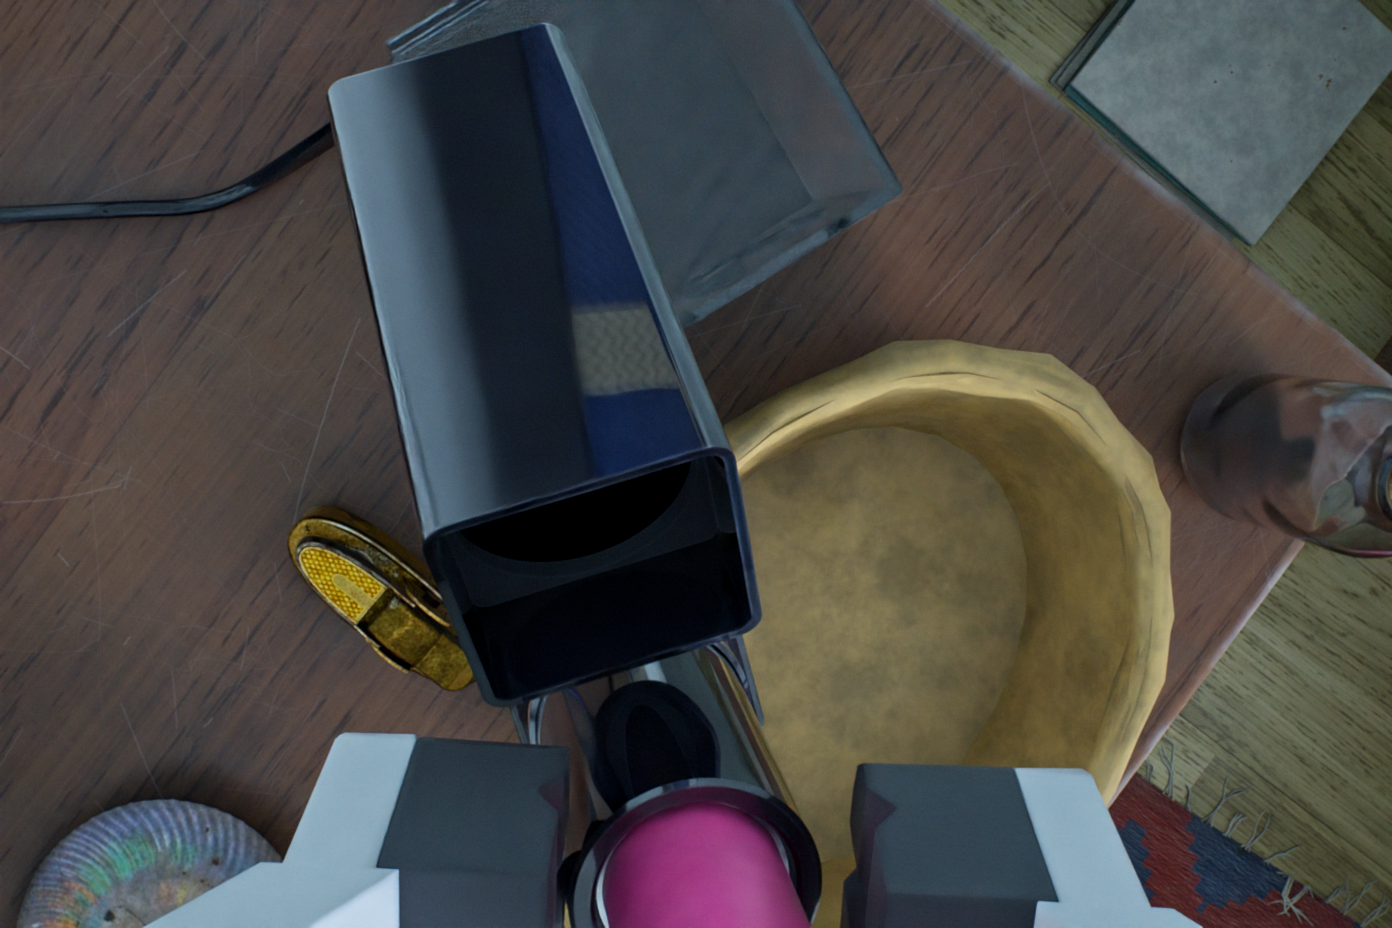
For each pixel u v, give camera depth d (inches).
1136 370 17.05
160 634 15.97
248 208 15.63
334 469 16.02
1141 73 50.43
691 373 4.34
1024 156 16.63
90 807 16.06
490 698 4.65
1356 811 55.49
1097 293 16.90
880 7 16.26
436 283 4.69
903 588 16.63
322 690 16.25
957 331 16.74
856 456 16.41
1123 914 3.49
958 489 16.60
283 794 16.31
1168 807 54.29
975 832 3.78
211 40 15.42
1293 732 54.84
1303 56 51.09
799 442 16.00
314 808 3.71
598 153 4.99
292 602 16.11
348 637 16.22
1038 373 14.81
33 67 15.23
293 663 16.18
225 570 15.98
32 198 15.35
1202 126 50.89
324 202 15.73
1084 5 51.08
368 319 15.91
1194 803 54.62
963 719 16.88
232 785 16.23
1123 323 16.97
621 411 4.27
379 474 16.09
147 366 15.67
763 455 15.53
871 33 16.27
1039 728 16.28
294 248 15.73
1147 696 15.27
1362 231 53.19
